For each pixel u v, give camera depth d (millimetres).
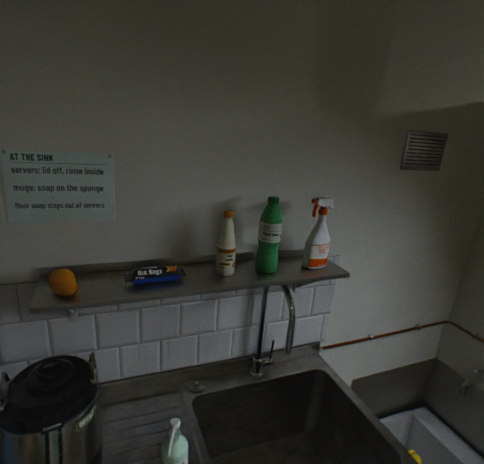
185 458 959
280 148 1231
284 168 1262
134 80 993
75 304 931
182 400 1302
